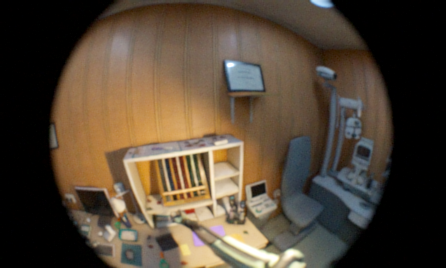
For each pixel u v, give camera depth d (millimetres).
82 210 695
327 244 924
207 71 985
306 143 1337
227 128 1157
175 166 984
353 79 1133
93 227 576
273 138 1380
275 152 1439
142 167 954
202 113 1050
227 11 884
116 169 864
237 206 1130
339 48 1153
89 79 604
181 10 745
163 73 867
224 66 1008
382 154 774
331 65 1445
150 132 930
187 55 897
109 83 707
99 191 693
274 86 1247
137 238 695
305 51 1341
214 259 628
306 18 827
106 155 806
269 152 1402
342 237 881
